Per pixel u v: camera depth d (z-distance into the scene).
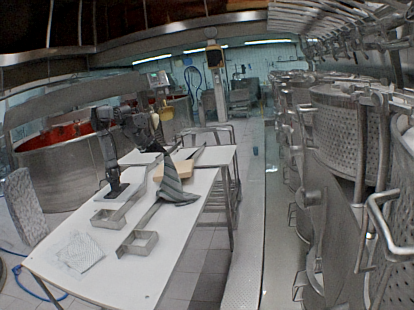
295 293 1.010
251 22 6.318
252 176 2.989
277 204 2.602
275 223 2.281
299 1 2.433
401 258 0.127
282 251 1.885
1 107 7.775
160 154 1.847
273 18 3.765
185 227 0.969
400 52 1.406
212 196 2.660
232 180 2.902
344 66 3.549
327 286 0.773
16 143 4.601
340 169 0.692
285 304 1.347
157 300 0.613
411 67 1.299
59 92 3.646
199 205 1.125
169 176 1.155
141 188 1.283
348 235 0.606
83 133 5.288
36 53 4.674
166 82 5.708
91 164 3.171
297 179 2.135
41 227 2.463
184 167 1.388
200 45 7.850
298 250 1.851
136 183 1.438
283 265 1.726
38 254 0.804
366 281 0.278
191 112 6.816
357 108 0.533
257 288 1.369
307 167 1.454
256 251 1.716
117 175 1.303
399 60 1.326
